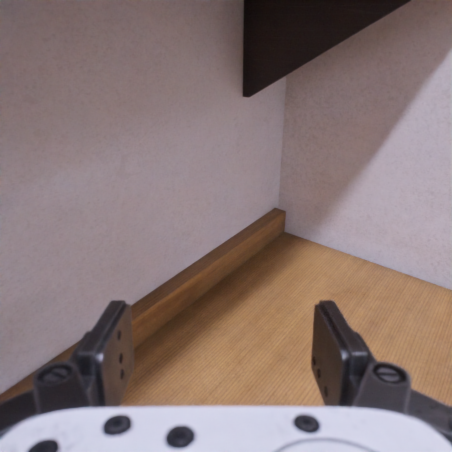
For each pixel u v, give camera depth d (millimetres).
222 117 607
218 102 588
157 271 592
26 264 416
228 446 74
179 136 543
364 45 617
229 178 672
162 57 478
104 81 425
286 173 806
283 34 546
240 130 655
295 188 806
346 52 638
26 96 365
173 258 614
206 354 547
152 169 521
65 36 377
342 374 118
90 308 506
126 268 537
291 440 75
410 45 577
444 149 604
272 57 571
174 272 626
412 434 79
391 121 636
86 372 117
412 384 499
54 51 373
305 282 688
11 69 347
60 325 476
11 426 98
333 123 700
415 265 708
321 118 710
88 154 436
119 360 137
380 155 670
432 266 689
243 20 578
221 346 559
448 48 550
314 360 153
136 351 553
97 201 465
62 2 365
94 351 116
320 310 145
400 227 698
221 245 705
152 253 571
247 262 745
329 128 708
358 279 694
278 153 784
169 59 488
